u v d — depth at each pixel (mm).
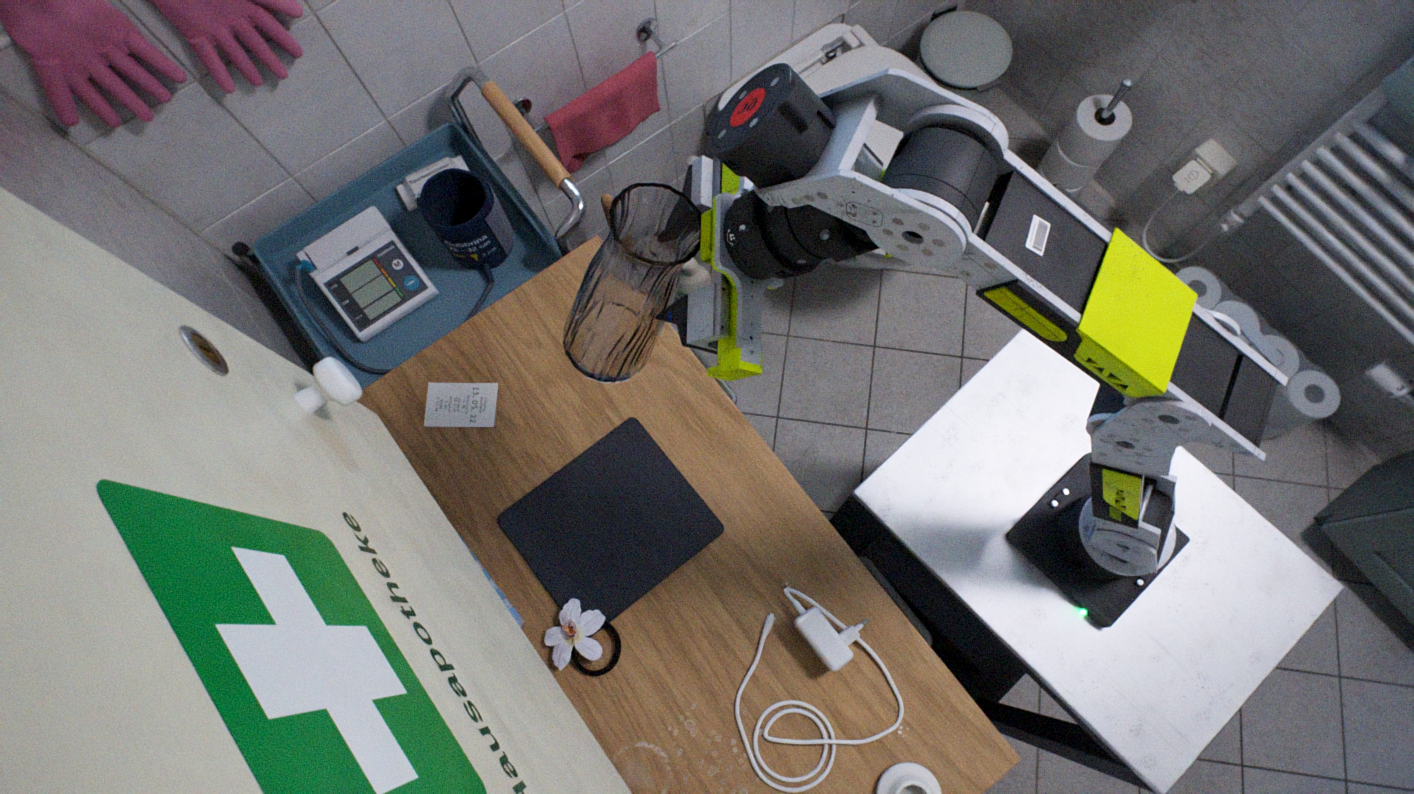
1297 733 1642
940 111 415
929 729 865
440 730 310
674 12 1332
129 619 192
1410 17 1215
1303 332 1741
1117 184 1926
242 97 970
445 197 1097
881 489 919
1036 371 954
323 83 1024
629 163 1613
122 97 857
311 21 946
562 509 933
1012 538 887
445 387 978
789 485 939
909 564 1432
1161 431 509
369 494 433
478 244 1080
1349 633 1692
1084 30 1728
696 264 1689
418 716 301
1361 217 1378
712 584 910
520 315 1003
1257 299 1790
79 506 204
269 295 1224
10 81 799
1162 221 1880
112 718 167
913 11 1839
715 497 937
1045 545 884
